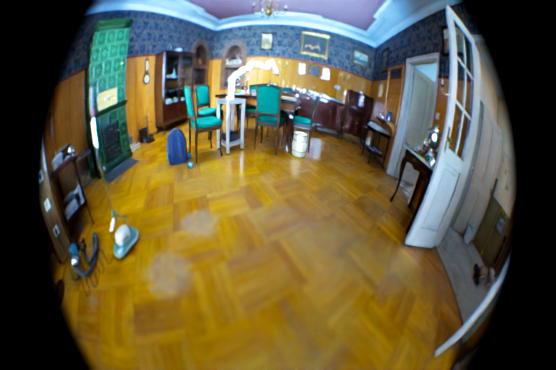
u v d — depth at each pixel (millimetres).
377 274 1015
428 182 1110
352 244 1274
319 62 4210
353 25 2958
